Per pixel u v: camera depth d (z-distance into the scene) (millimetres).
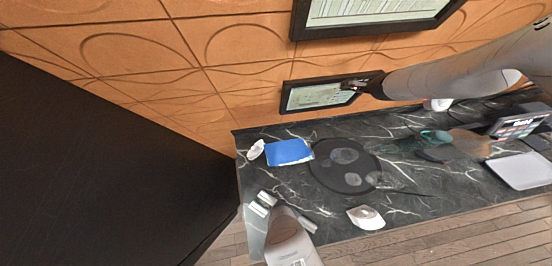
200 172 692
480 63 117
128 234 306
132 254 304
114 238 279
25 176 195
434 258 1097
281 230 293
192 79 319
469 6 263
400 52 351
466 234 1180
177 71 291
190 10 196
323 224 528
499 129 592
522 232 1190
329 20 235
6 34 187
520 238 1167
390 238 1163
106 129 314
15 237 177
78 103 275
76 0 167
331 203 565
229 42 250
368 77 401
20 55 213
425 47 349
